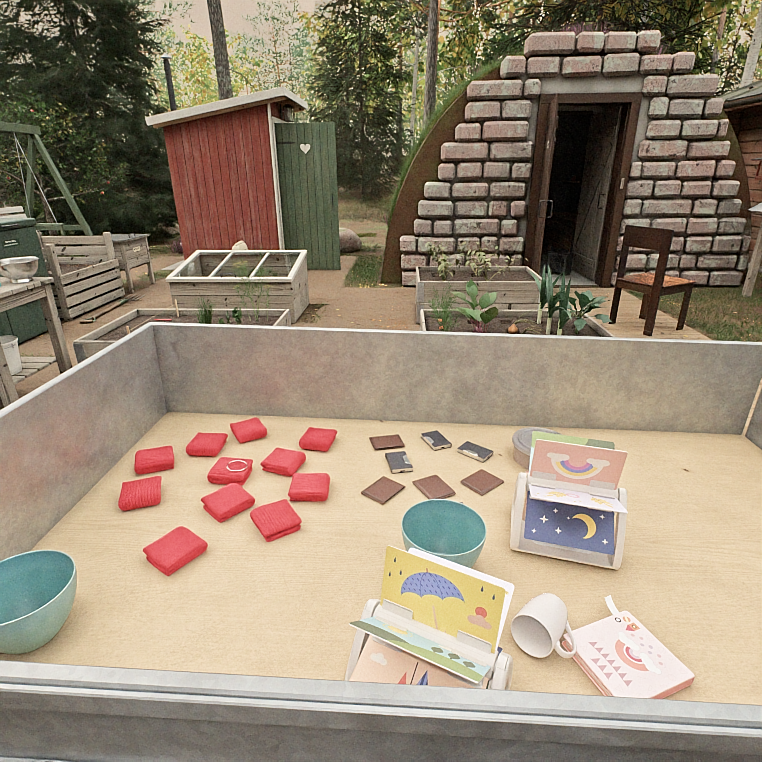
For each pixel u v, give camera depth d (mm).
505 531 1226
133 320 3714
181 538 1128
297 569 1097
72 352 4150
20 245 4349
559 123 9194
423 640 743
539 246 5299
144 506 1278
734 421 1694
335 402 1737
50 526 1198
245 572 1086
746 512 1315
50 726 536
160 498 1290
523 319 3631
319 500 1315
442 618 761
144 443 1579
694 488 1411
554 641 877
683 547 1186
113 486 1366
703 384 1647
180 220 7129
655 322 4802
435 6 13833
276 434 1649
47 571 980
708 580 1091
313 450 1560
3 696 508
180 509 1280
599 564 1109
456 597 743
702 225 5866
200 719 507
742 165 5838
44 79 8882
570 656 874
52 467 1197
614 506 1038
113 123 9528
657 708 495
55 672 517
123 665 879
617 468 1087
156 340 1678
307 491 1308
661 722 488
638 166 5650
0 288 2856
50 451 1188
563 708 493
